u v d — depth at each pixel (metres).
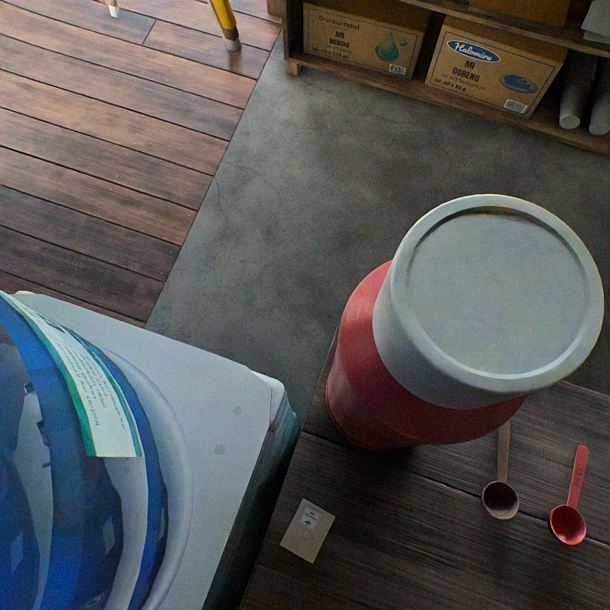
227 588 0.645
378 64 1.643
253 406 0.479
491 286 0.222
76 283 1.550
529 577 0.551
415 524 0.566
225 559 0.490
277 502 0.573
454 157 1.671
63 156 1.675
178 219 1.611
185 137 1.696
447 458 0.586
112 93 1.745
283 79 1.759
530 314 0.218
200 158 1.673
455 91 1.632
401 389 0.288
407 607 0.543
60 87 1.753
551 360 0.213
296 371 1.470
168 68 1.774
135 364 0.487
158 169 1.661
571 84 1.562
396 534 0.563
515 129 1.701
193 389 0.481
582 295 0.221
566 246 0.227
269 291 1.541
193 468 0.458
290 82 1.756
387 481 0.579
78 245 1.585
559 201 1.625
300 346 1.492
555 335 0.216
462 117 1.714
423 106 1.727
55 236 1.594
